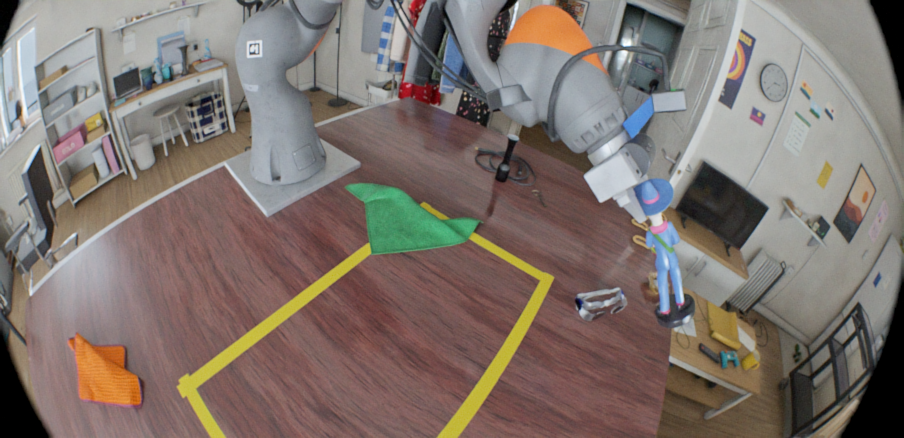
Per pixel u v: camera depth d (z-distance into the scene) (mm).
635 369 428
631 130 302
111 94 1347
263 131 626
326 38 3242
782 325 1234
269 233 578
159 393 225
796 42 665
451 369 421
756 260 1288
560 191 916
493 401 381
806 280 1011
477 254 643
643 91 4146
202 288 421
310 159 727
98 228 1089
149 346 278
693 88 954
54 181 833
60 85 671
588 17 2798
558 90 312
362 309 486
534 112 346
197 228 530
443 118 1237
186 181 648
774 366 937
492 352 455
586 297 558
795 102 857
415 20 1810
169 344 304
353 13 2823
